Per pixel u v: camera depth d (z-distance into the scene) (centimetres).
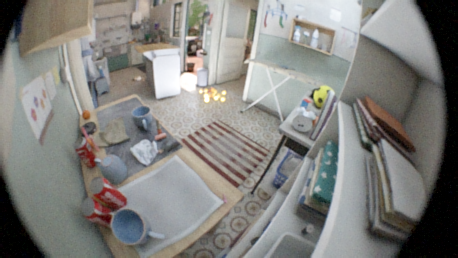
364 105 27.8
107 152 43.7
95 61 215.8
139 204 31.2
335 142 45.4
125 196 30.3
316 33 130.8
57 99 28.7
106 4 254.3
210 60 288.6
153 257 19.0
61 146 23.9
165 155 48.7
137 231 23.4
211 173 45.1
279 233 29.1
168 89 238.2
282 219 33.1
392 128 14.7
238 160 148.4
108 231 20.5
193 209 33.6
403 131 13.8
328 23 119.6
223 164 142.0
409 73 12.7
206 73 295.1
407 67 12.8
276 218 33.6
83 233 11.9
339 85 143.2
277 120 225.2
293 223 31.4
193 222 29.9
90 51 107.6
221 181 42.8
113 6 279.0
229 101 262.4
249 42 372.6
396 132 13.2
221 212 33.7
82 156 31.0
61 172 18.0
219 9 226.9
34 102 11.6
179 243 24.3
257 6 316.1
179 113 212.5
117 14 309.1
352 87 34.7
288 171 105.5
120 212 22.3
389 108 24.1
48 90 20.8
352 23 94.5
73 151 33.1
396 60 16.6
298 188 42.9
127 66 412.3
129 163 42.4
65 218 9.4
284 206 37.1
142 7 361.9
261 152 160.8
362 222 6.7
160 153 46.9
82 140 32.4
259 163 146.3
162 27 346.5
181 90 282.9
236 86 331.6
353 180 12.4
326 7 109.5
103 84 231.1
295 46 167.7
